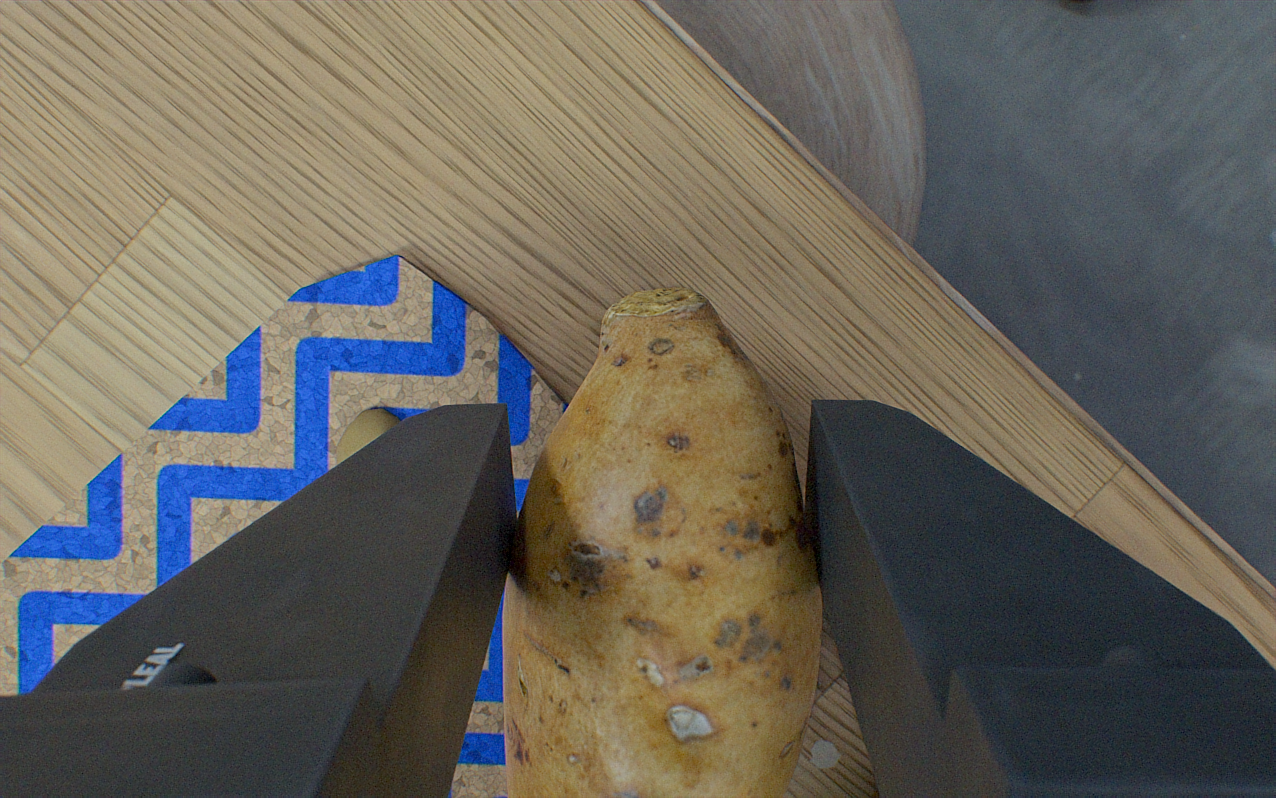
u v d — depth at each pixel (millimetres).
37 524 174
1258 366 978
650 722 122
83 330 171
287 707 71
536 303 171
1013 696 72
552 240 170
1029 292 968
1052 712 71
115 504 169
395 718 82
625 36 167
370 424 163
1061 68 947
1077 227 962
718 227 170
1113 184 958
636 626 123
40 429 172
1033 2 941
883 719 99
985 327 175
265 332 166
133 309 170
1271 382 979
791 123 413
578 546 126
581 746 124
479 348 167
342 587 97
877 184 415
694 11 408
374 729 76
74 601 170
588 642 124
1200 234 964
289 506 113
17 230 169
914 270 171
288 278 170
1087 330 972
